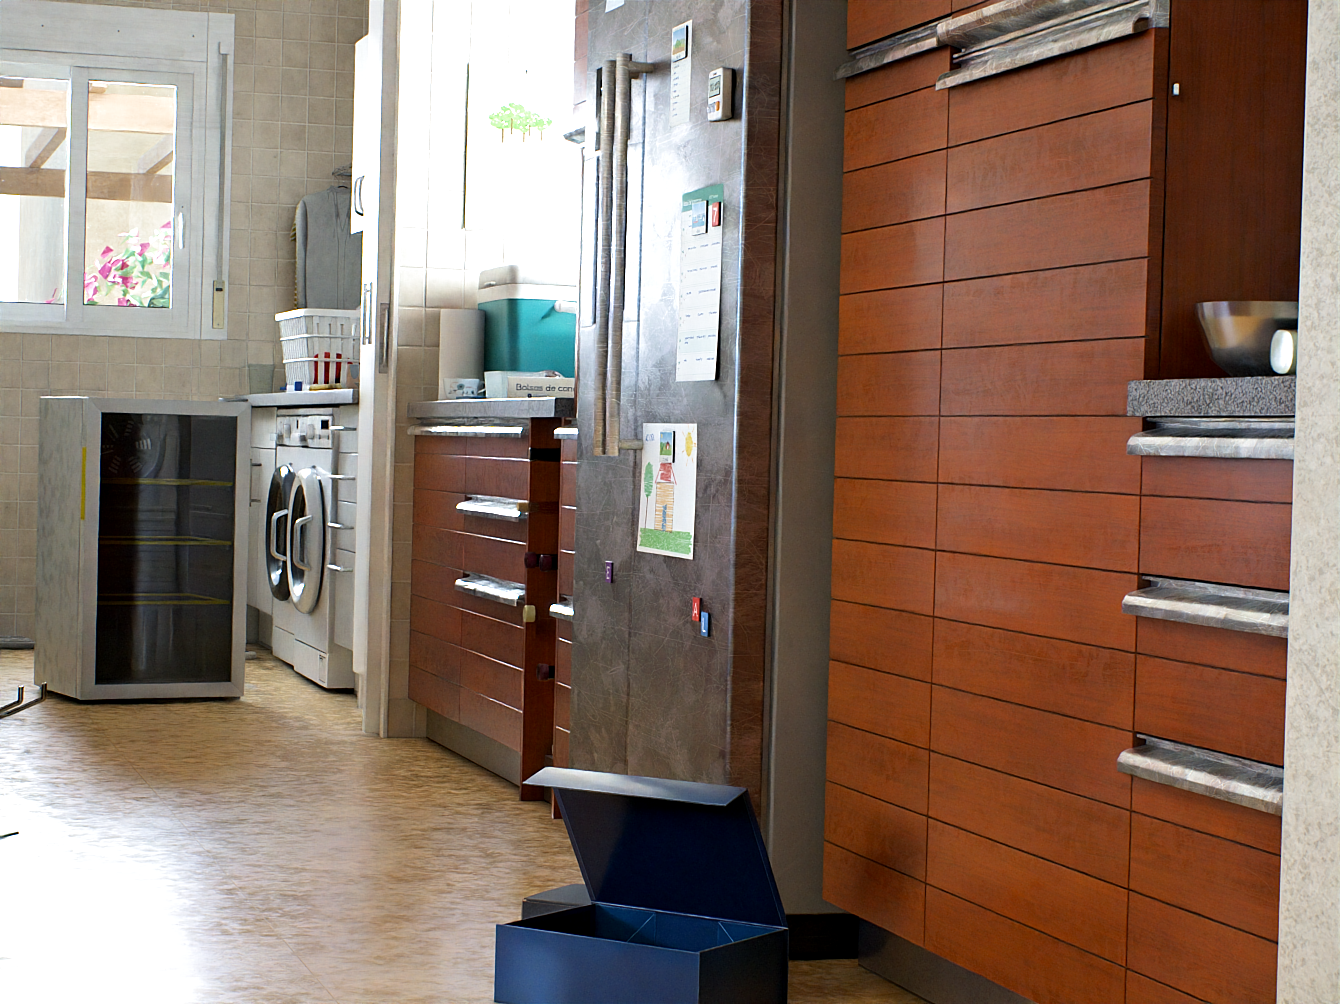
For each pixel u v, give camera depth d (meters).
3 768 6.191
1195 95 3.136
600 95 4.826
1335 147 1.299
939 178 3.717
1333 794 1.289
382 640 7.049
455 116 7.038
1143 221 3.135
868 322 3.961
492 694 6.143
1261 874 2.849
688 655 4.275
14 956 4.011
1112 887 3.177
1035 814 3.382
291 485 8.880
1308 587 1.314
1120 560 3.174
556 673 5.610
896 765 3.823
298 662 8.669
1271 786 2.817
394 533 7.023
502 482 6.092
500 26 7.066
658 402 4.457
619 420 4.522
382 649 7.046
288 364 9.203
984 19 3.535
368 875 4.833
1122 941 3.150
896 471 3.845
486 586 6.178
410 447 7.029
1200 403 2.954
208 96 9.941
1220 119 3.146
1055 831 3.326
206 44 9.936
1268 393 2.815
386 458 7.046
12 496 9.786
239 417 7.835
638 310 4.584
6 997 3.723
